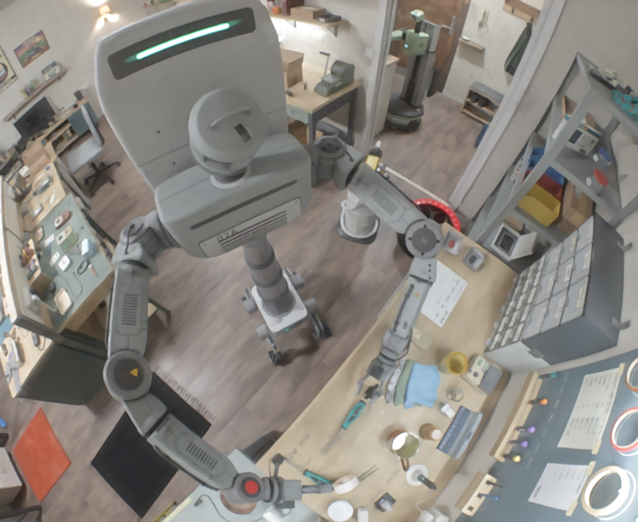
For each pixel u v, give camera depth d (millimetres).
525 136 1426
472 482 563
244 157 424
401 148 2809
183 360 1748
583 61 685
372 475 758
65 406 1453
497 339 885
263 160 643
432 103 3333
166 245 667
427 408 868
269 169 628
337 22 1530
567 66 916
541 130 1315
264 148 665
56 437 1300
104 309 1715
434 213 2162
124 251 559
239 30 466
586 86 524
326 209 2382
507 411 765
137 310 514
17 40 1315
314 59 2057
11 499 751
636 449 204
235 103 384
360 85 2005
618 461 227
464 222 2333
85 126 2904
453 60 3003
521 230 1287
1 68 1353
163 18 364
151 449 1419
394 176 2598
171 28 389
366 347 976
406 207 701
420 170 2657
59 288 1168
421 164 2702
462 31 2591
